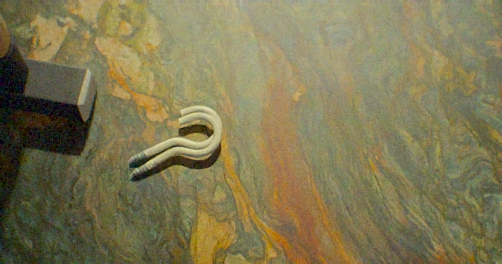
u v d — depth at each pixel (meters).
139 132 0.528
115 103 0.535
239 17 0.558
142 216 0.508
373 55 0.548
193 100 0.536
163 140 0.526
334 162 0.521
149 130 0.528
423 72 0.544
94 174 0.518
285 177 0.517
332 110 0.534
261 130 0.529
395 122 0.531
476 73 0.543
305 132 0.528
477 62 0.546
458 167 0.520
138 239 0.502
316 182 0.516
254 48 0.550
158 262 0.497
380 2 0.563
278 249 0.500
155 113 0.533
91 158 0.521
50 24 0.556
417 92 0.538
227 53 0.548
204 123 0.530
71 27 0.555
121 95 0.537
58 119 0.531
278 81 0.541
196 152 0.515
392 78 0.542
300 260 0.498
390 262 0.498
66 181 0.516
